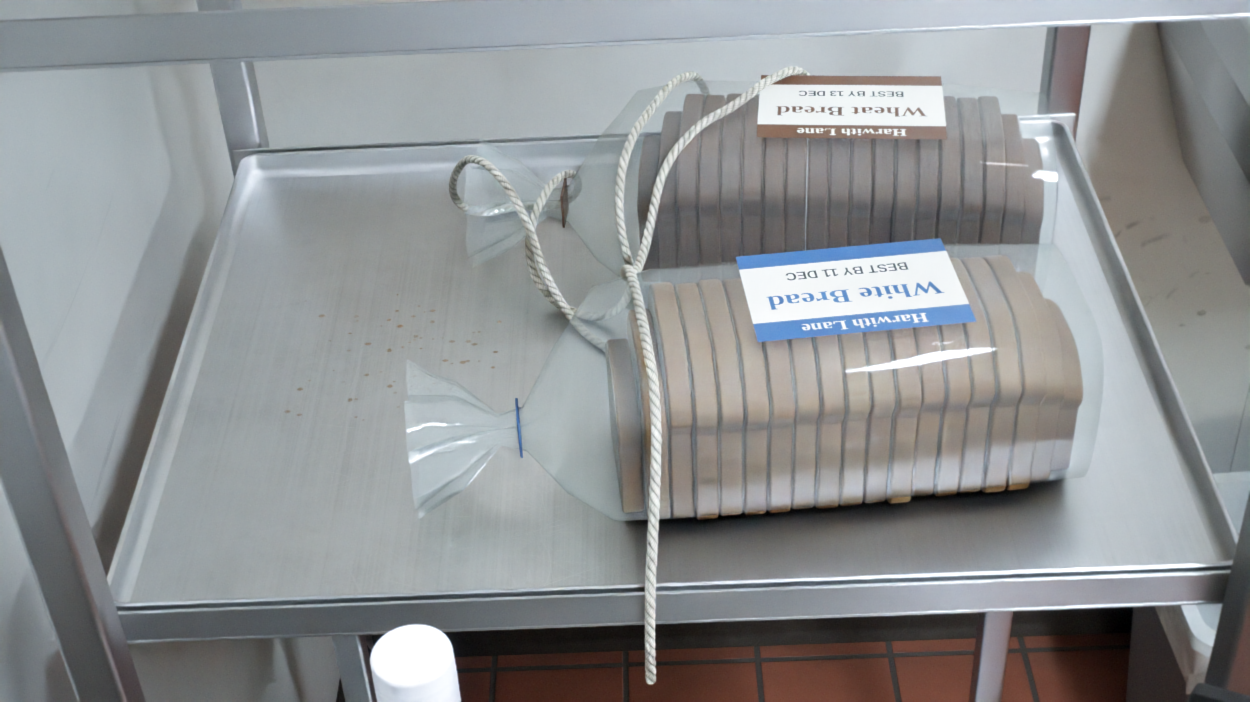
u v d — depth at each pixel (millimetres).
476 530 925
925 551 898
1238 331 1723
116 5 1155
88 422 1065
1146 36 1523
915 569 888
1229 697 398
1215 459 1826
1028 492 930
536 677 1958
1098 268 1089
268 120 1569
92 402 1074
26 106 981
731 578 889
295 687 1620
